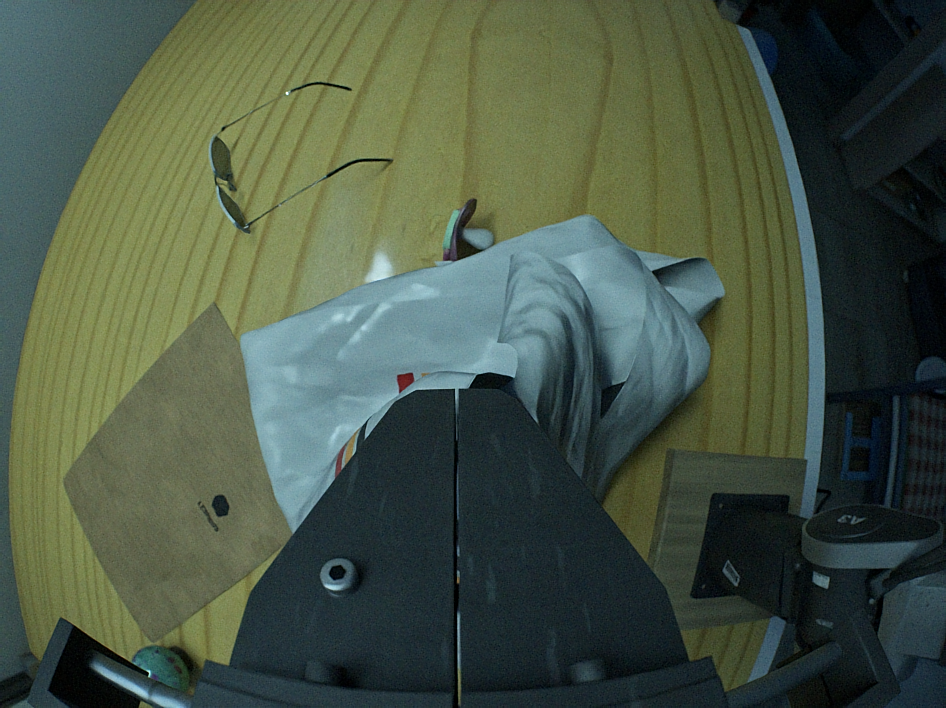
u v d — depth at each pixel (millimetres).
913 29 640
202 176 329
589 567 57
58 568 245
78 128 308
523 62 356
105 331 298
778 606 161
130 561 255
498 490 72
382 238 314
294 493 245
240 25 381
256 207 321
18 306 281
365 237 315
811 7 1287
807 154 1301
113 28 284
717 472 264
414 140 333
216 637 247
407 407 93
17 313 281
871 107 987
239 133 339
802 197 337
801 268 316
